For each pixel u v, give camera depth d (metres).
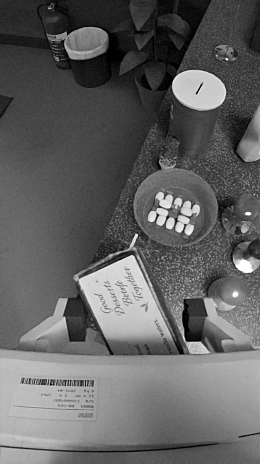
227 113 0.628
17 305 1.430
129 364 0.105
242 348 0.119
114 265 0.142
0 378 0.095
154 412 0.086
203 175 0.585
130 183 0.584
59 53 1.707
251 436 0.077
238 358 0.106
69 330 0.145
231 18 0.734
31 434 0.077
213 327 0.136
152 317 0.139
